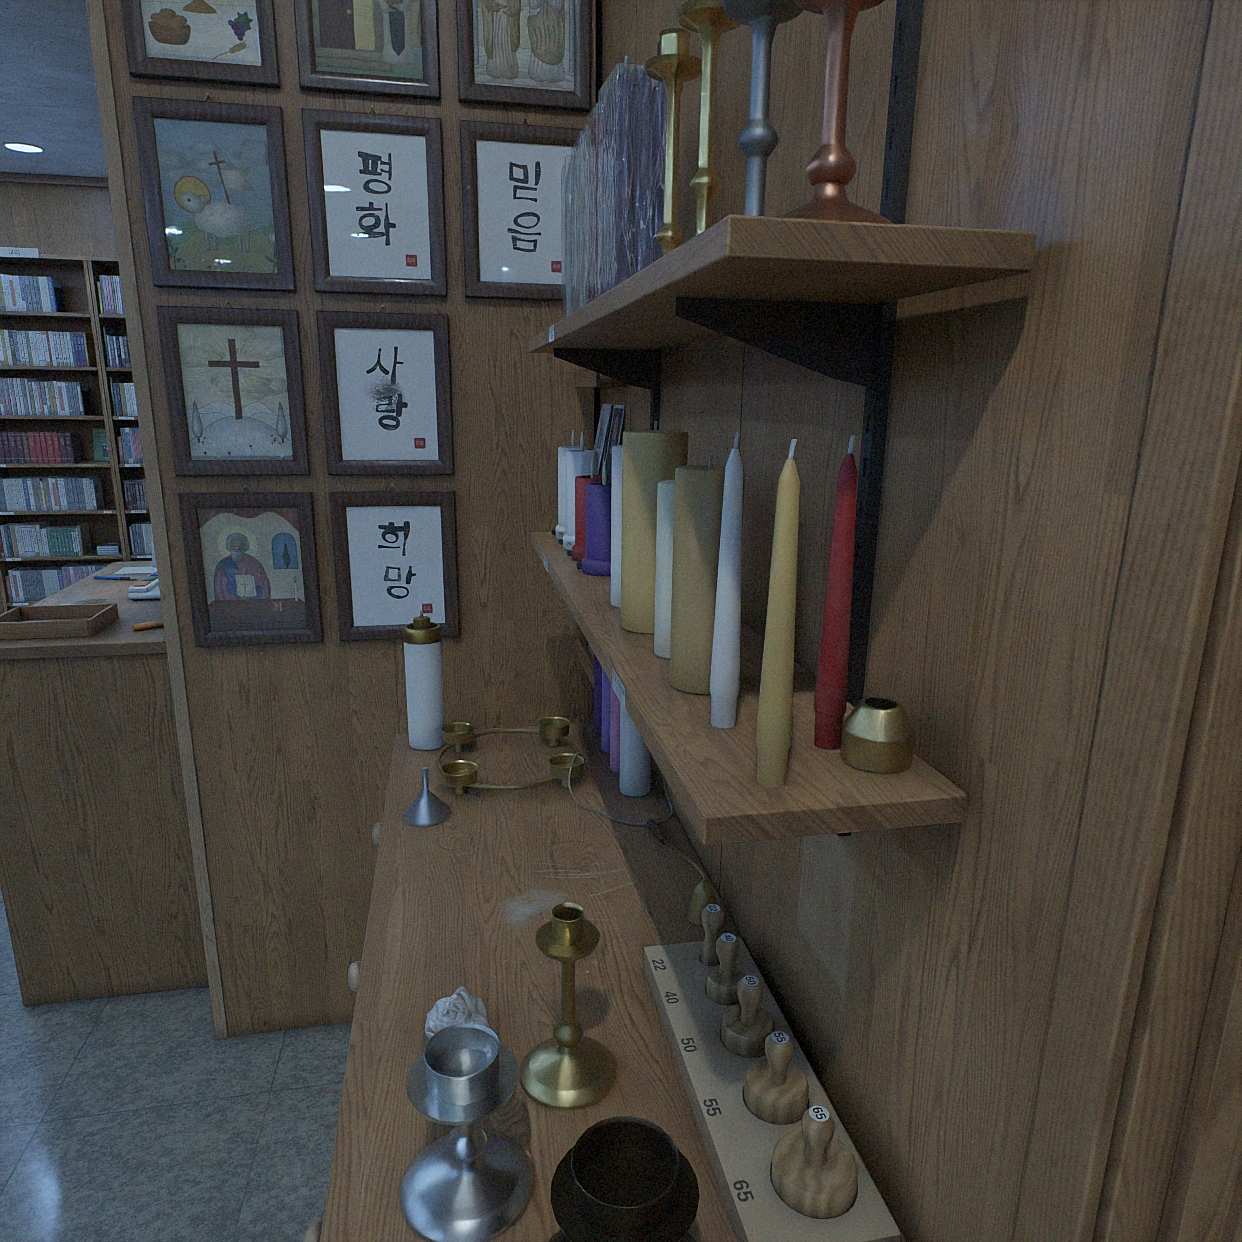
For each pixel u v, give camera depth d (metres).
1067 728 0.463
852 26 0.476
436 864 1.166
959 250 0.446
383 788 1.961
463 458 1.814
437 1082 0.641
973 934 0.555
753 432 0.921
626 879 1.136
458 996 0.844
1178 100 0.379
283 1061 1.967
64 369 5.413
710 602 0.682
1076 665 0.454
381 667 1.891
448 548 1.837
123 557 5.748
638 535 0.855
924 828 0.610
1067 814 0.465
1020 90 0.481
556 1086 0.777
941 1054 0.599
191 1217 1.594
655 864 1.173
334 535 1.785
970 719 0.550
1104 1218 0.446
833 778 0.552
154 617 2.168
